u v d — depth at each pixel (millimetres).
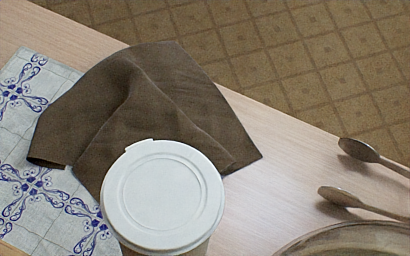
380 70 1854
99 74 796
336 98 1810
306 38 1904
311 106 1798
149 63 825
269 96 1812
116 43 844
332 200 733
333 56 1875
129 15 1939
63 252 714
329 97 1811
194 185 542
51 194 746
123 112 762
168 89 808
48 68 825
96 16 1937
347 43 1896
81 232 725
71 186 750
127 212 529
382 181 756
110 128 759
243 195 747
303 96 1813
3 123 788
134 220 526
